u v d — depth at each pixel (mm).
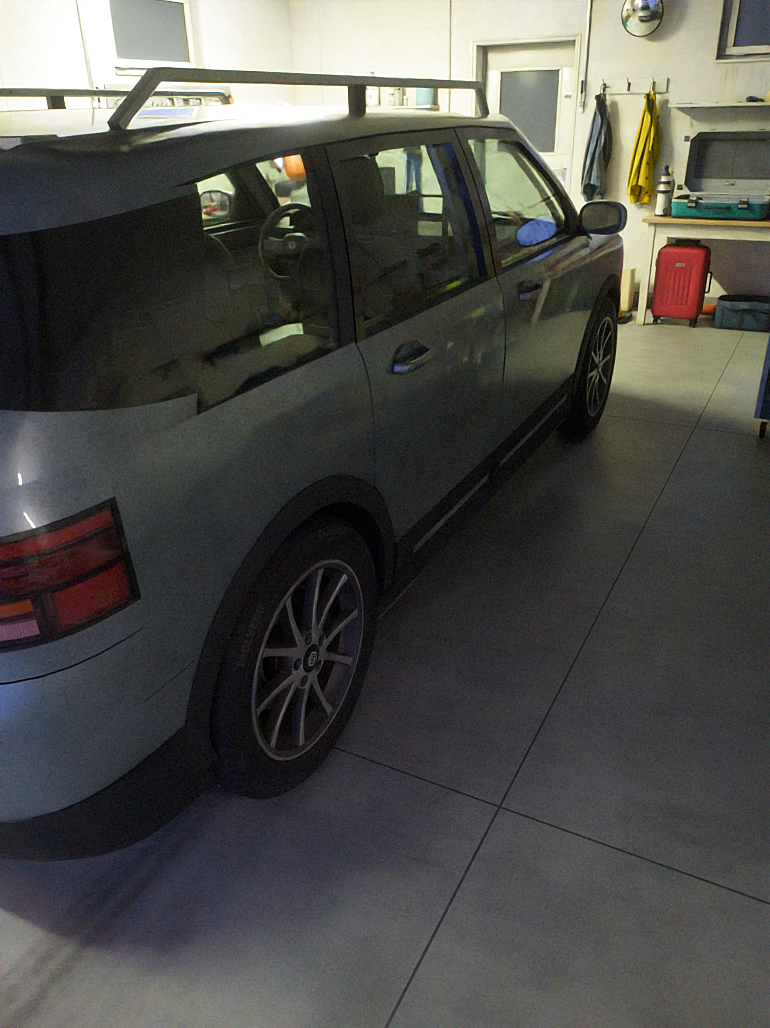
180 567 1444
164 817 1613
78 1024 1532
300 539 1807
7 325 1208
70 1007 1561
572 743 2180
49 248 1258
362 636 2184
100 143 1434
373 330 1985
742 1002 1545
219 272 2988
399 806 1995
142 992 1585
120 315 1327
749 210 5642
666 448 4030
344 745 2190
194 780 1661
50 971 1628
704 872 1807
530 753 2150
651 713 2282
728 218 5727
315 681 2018
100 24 5491
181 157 1521
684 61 6014
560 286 3177
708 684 2390
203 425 1478
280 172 6834
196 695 1570
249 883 1804
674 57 6032
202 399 1534
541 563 3041
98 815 1441
